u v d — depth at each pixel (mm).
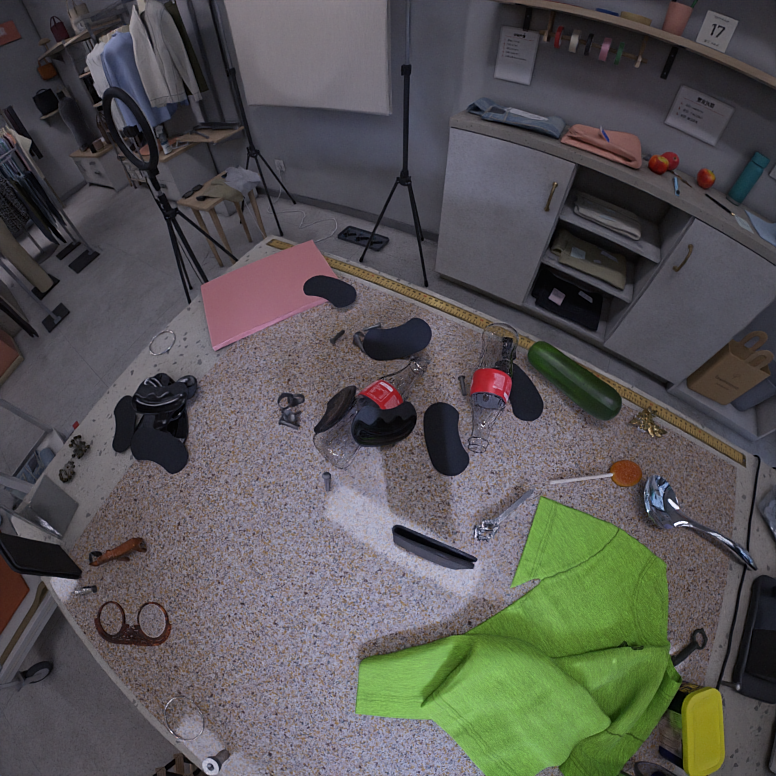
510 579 319
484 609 304
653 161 868
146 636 274
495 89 1123
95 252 2172
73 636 876
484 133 1026
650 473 371
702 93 699
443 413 417
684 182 886
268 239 621
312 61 1105
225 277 552
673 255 966
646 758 198
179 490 368
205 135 1818
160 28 1074
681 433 401
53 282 2018
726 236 788
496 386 385
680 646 258
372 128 1567
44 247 2384
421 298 526
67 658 825
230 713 242
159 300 1816
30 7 1388
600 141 873
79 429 410
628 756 199
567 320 1546
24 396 1469
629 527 338
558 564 322
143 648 268
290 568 328
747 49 509
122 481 370
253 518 355
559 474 377
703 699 191
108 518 343
